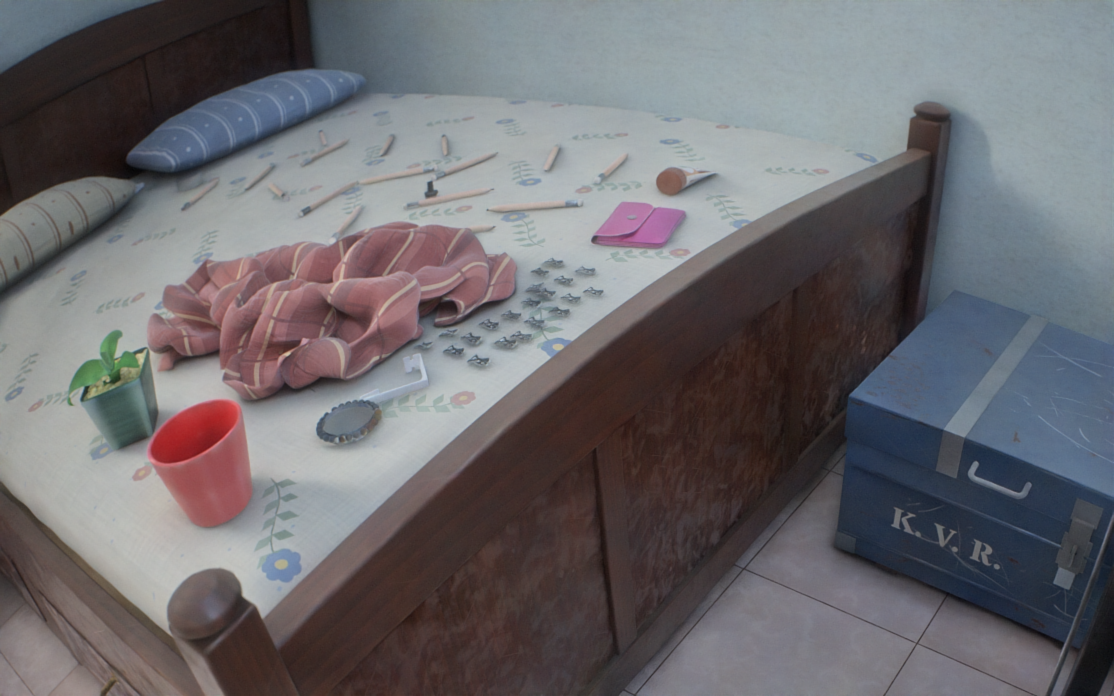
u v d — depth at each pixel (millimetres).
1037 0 1259
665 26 1624
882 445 1368
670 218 1260
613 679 1302
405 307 990
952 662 1432
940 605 1510
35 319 1214
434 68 1948
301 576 798
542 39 1766
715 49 1620
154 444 770
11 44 1217
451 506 837
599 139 1563
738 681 1393
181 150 1559
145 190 1620
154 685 880
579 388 939
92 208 1399
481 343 1045
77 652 1208
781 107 1657
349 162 1552
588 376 943
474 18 1789
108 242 1411
